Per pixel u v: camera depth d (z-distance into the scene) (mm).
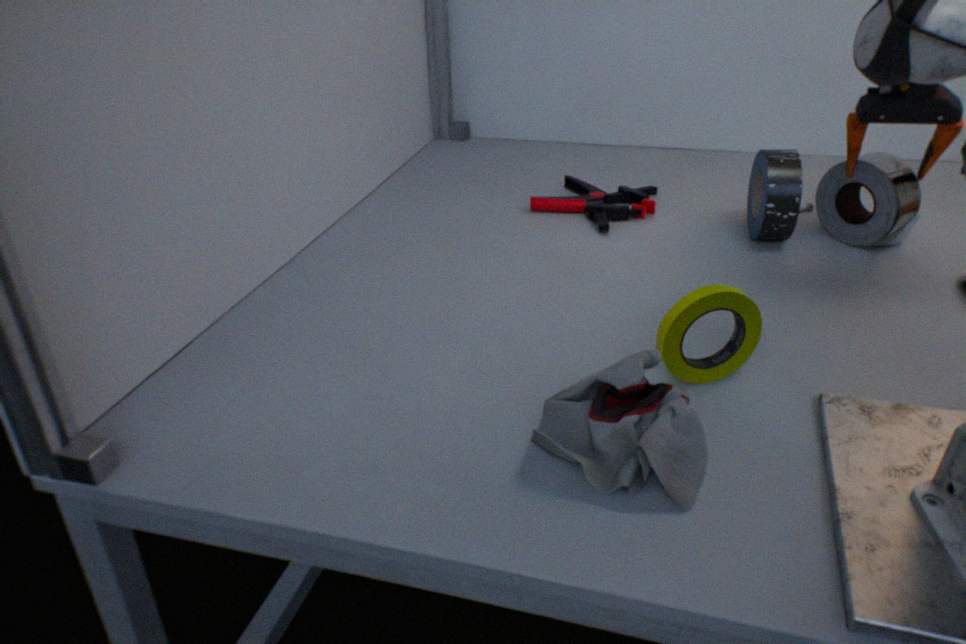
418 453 836
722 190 1508
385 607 1563
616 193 1457
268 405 920
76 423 821
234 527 771
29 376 756
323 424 885
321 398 930
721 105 1675
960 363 971
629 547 716
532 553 711
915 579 660
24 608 1589
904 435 824
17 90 756
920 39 911
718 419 880
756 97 1649
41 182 793
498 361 993
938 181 1516
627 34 1658
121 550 894
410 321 1088
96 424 896
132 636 938
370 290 1173
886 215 1210
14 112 755
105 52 854
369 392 938
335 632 1516
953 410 860
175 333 1018
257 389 950
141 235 937
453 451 838
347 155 1427
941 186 1493
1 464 1978
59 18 793
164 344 1000
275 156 1197
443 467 816
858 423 843
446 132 1831
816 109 1629
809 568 693
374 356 1009
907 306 1097
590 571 692
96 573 894
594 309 1108
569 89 1745
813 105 1627
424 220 1412
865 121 1139
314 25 1267
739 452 830
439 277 1208
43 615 1572
